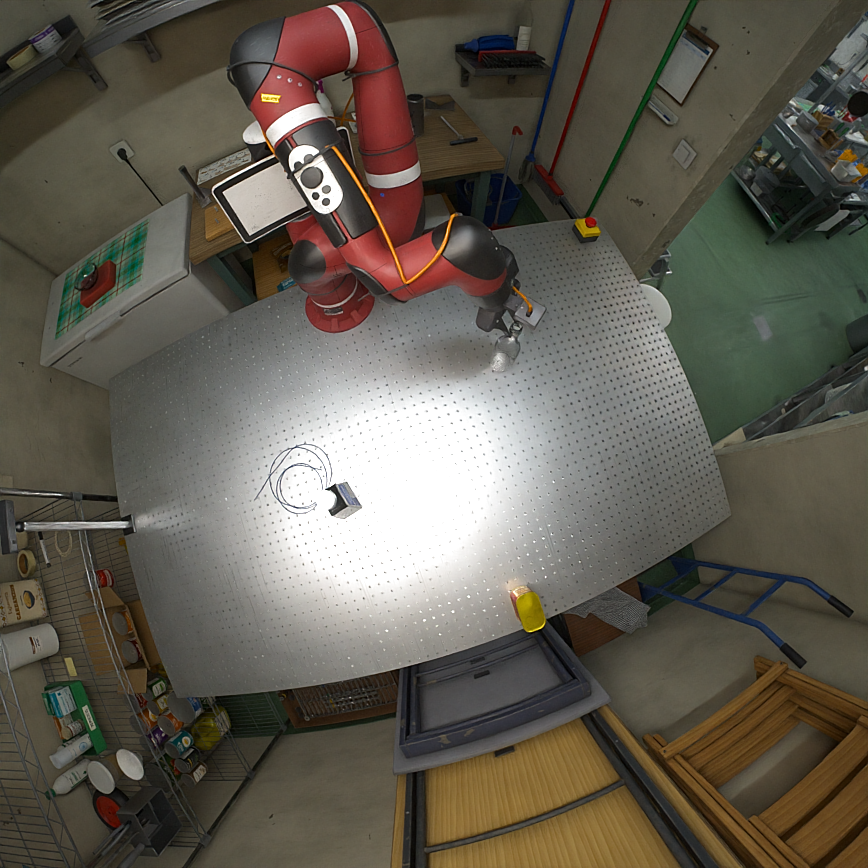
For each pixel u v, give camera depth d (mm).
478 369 954
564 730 773
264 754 1120
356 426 921
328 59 300
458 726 830
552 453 916
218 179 1128
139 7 370
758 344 1992
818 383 1786
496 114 1432
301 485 891
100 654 869
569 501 893
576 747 686
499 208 1819
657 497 896
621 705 991
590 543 873
